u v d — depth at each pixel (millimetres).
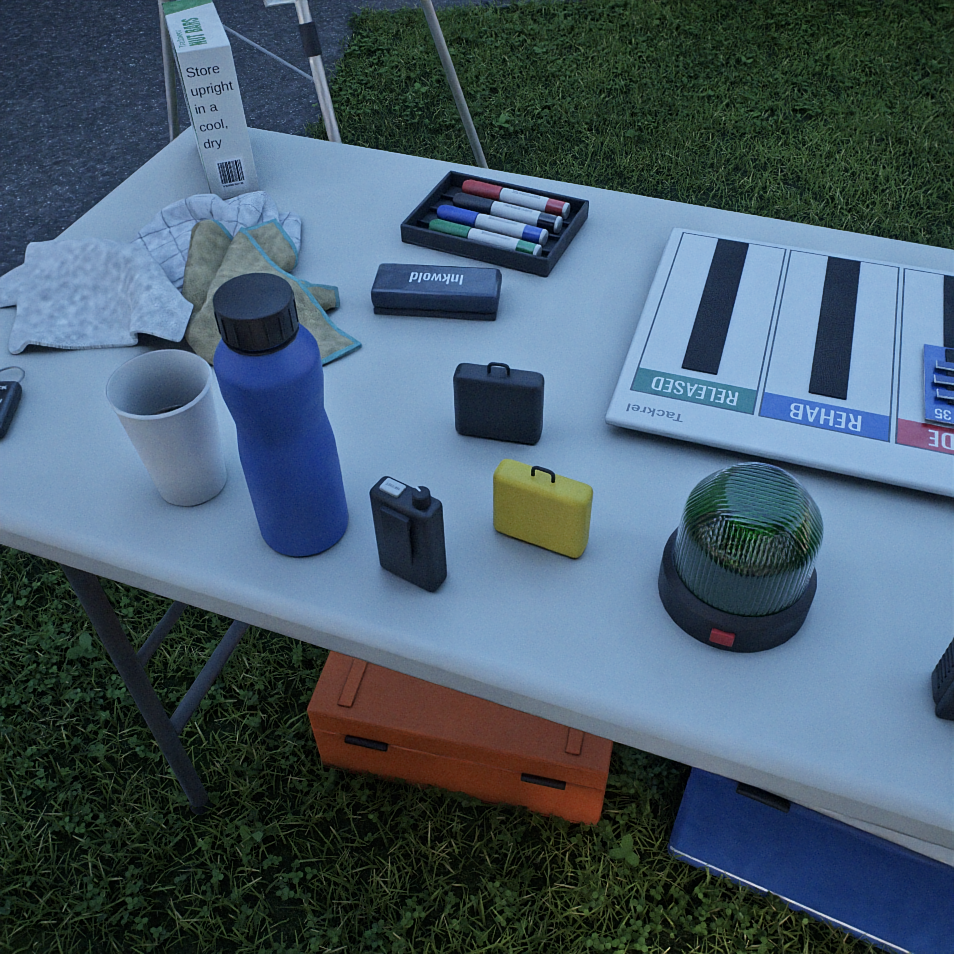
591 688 653
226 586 720
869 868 1094
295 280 931
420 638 682
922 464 763
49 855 1320
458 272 938
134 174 1140
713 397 821
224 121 1033
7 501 779
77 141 2727
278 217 1034
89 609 995
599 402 850
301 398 625
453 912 1260
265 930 1248
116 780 1394
